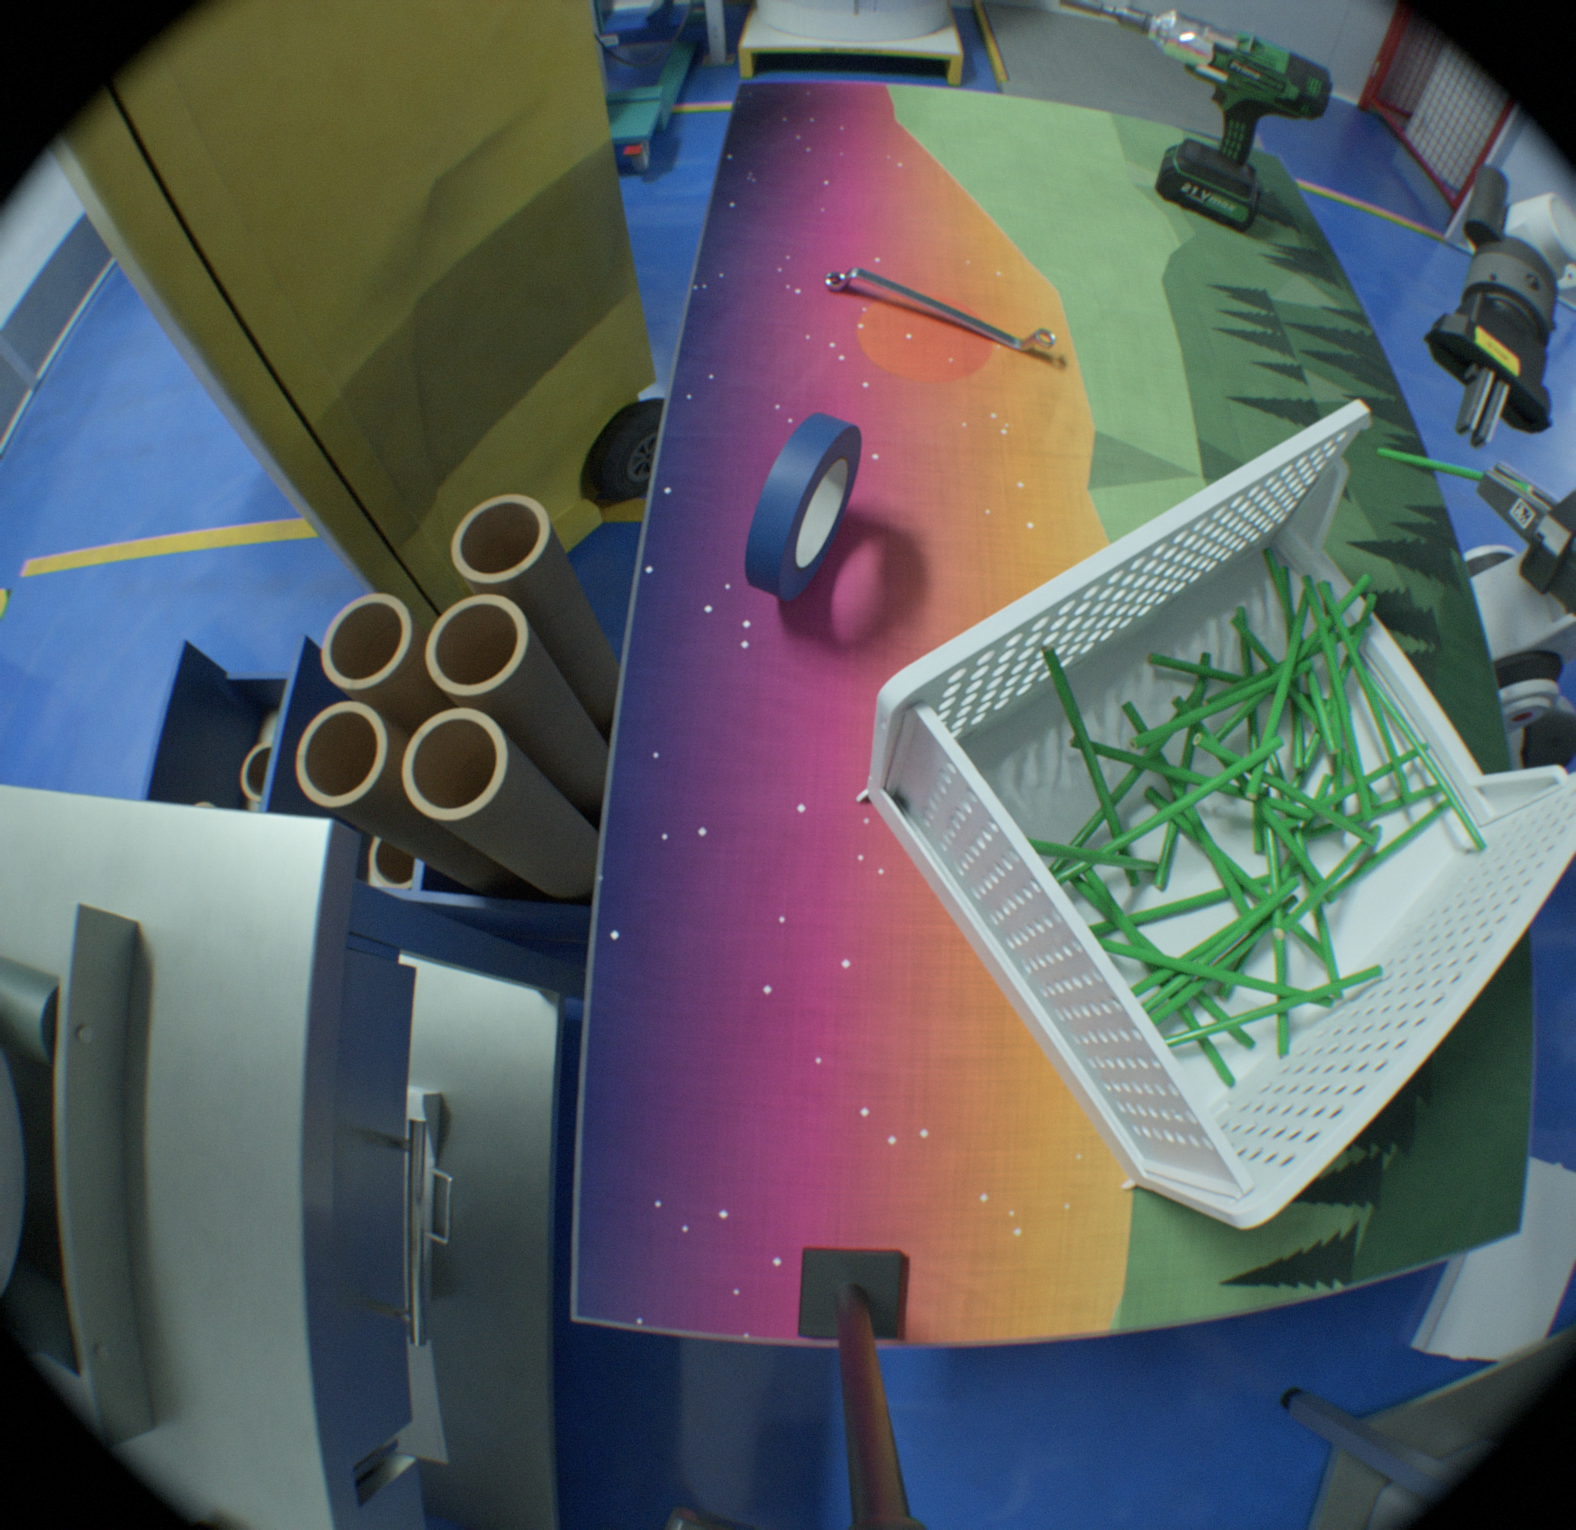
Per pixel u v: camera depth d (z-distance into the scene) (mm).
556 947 1278
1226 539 513
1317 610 522
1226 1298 454
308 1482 326
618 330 1189
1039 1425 1023
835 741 580
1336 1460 779
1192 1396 1020
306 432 840
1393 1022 379
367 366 862
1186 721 500
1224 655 585
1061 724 570
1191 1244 469
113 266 2002
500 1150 980
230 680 1229
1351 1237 460
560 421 1244
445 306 908
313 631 1457
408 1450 828
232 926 441
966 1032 521
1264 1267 459
